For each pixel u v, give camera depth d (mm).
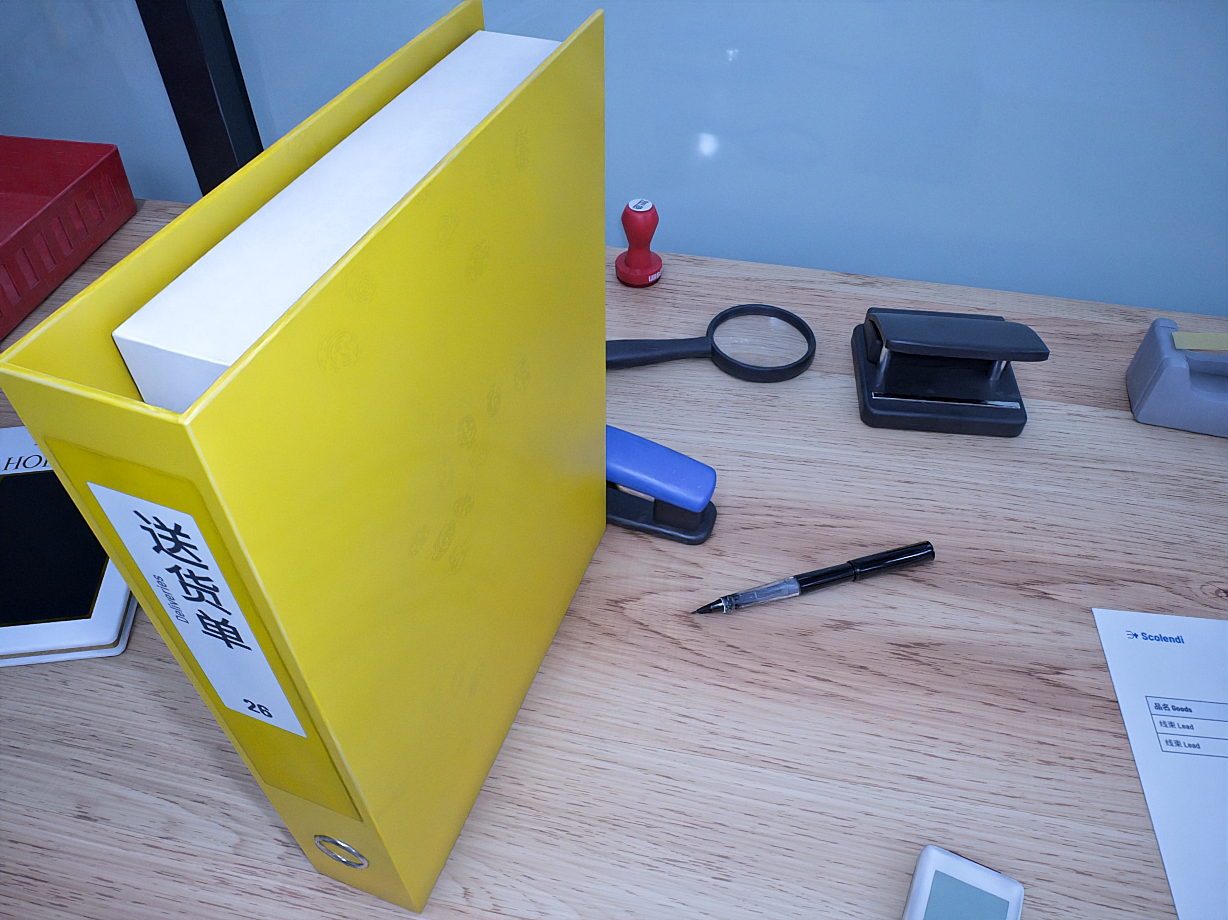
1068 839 436
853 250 814
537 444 402
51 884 420
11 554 536
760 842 436
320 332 221
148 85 829
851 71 702
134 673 500
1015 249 782
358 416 249
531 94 302
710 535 570
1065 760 465
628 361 671
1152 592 539
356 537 265
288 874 425
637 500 580
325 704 273
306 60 783
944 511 584
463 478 331
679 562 555
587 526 526
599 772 461
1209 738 472
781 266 778
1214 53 640
